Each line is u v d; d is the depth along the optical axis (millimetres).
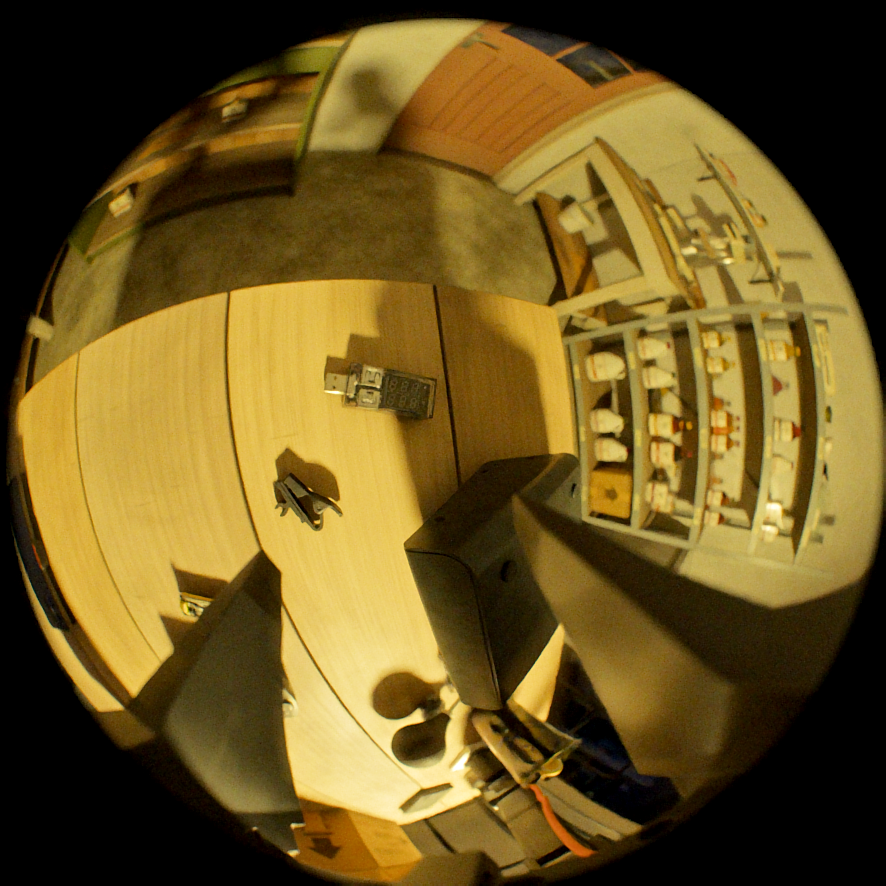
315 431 159
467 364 210
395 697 200
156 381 99
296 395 151
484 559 105
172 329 99
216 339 119
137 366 87
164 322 94
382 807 199
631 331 1102
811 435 400
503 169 1098
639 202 648
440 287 192
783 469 532
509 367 231
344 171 781
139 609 85
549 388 260
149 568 97
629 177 597
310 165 683
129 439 90
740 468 935
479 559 104
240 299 122
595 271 1439
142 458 97
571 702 2562
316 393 157
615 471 1472
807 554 421
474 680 124
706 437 868
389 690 197
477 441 220
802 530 413
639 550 1284
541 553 52
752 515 858
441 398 201
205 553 124
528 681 309
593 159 690
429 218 1051
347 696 176
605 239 1308
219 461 129
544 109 482
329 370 160
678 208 719
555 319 261
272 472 147
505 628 119
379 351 175
